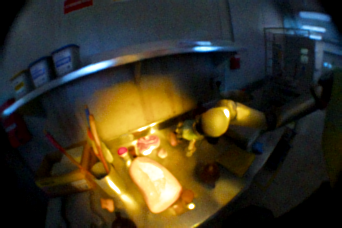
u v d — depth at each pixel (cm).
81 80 50.0
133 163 43.7
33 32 22.7
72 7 31.5
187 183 42.8
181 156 57.9
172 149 63.7
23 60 24.3
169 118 82.9
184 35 69.8
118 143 69.7
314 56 128.2
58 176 28.8
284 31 175.6
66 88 46.3
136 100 69.6
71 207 26.8
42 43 29.7
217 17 76.3
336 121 8.8
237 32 92.3
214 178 37.9
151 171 38.0
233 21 85.6
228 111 30.0
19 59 21.8
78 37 41.2
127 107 68.2
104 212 29.5
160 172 38.5
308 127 135.0
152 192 31.2
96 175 37.1
